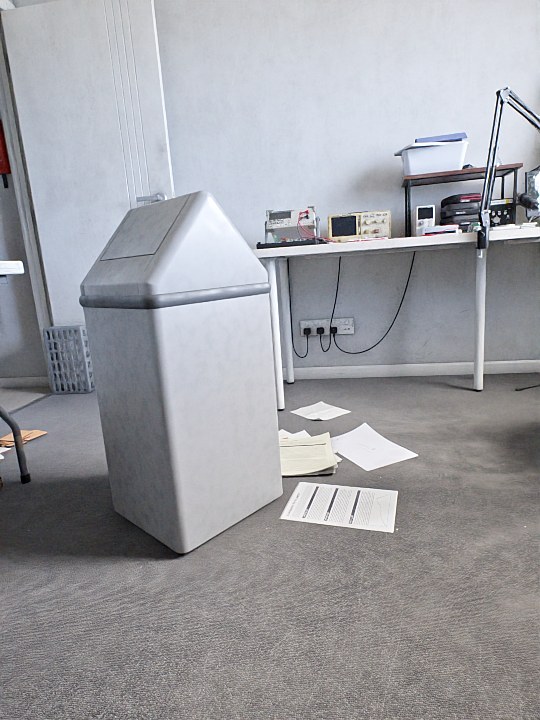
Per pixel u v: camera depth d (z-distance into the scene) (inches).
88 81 91.95
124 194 95.76
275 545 43.28
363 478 55.08
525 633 31.53
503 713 26.26
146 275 37.47
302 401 86.93
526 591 35.32
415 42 86.18
